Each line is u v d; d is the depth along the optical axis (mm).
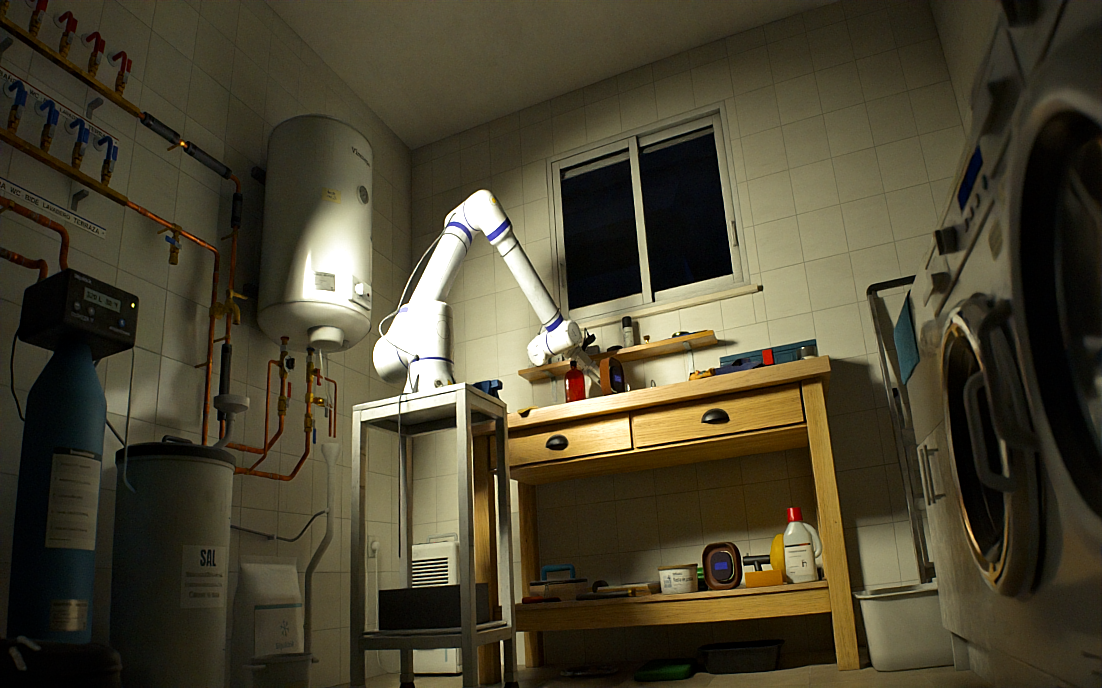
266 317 2440
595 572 3048
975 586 1399
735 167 3176
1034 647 993
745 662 2276
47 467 1453
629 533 3022
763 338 2959
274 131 2615
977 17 2364
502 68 3444
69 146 1930
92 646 993
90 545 1508
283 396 2477
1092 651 714
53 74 1895
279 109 2922
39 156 1751
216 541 1793
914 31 2950
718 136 3283
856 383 2763
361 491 2059
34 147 1735
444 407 2016
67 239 1813
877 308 2788
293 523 2667
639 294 3248
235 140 2639
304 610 2652
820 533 2607
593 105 3570
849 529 2660
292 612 2277
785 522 2766
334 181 2541
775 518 2786
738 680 2147
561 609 2514
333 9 2994
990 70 822
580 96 3616
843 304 2849
